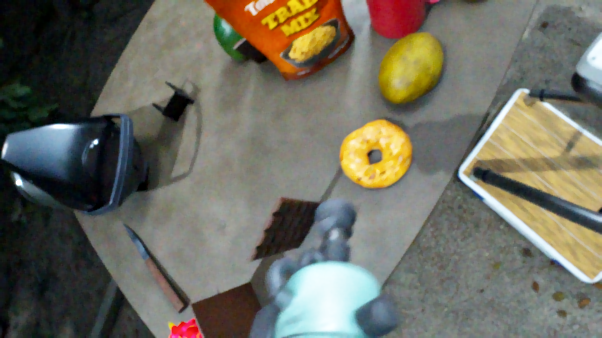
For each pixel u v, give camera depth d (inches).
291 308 3.35
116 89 22.45
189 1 20.72
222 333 10.52
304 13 10.74
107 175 14.10
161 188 17.93
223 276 15.06
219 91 17.38
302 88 15.18
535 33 42.41
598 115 36.75
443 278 42.79
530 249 38.28
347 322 2.98
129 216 18.84
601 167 31.64
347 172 12.59
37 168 10.99
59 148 11.75
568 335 33.59
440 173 11.94
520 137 36.95
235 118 16.51
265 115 15.75
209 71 18.07
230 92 17.02
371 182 12.02
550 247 32.95
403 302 44.40
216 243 15.57
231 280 14.84
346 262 4.60
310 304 3.24
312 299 3.30
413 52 10.41
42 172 11.15
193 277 15.82
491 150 38.38
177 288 16.16
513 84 43.09
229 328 11.04
